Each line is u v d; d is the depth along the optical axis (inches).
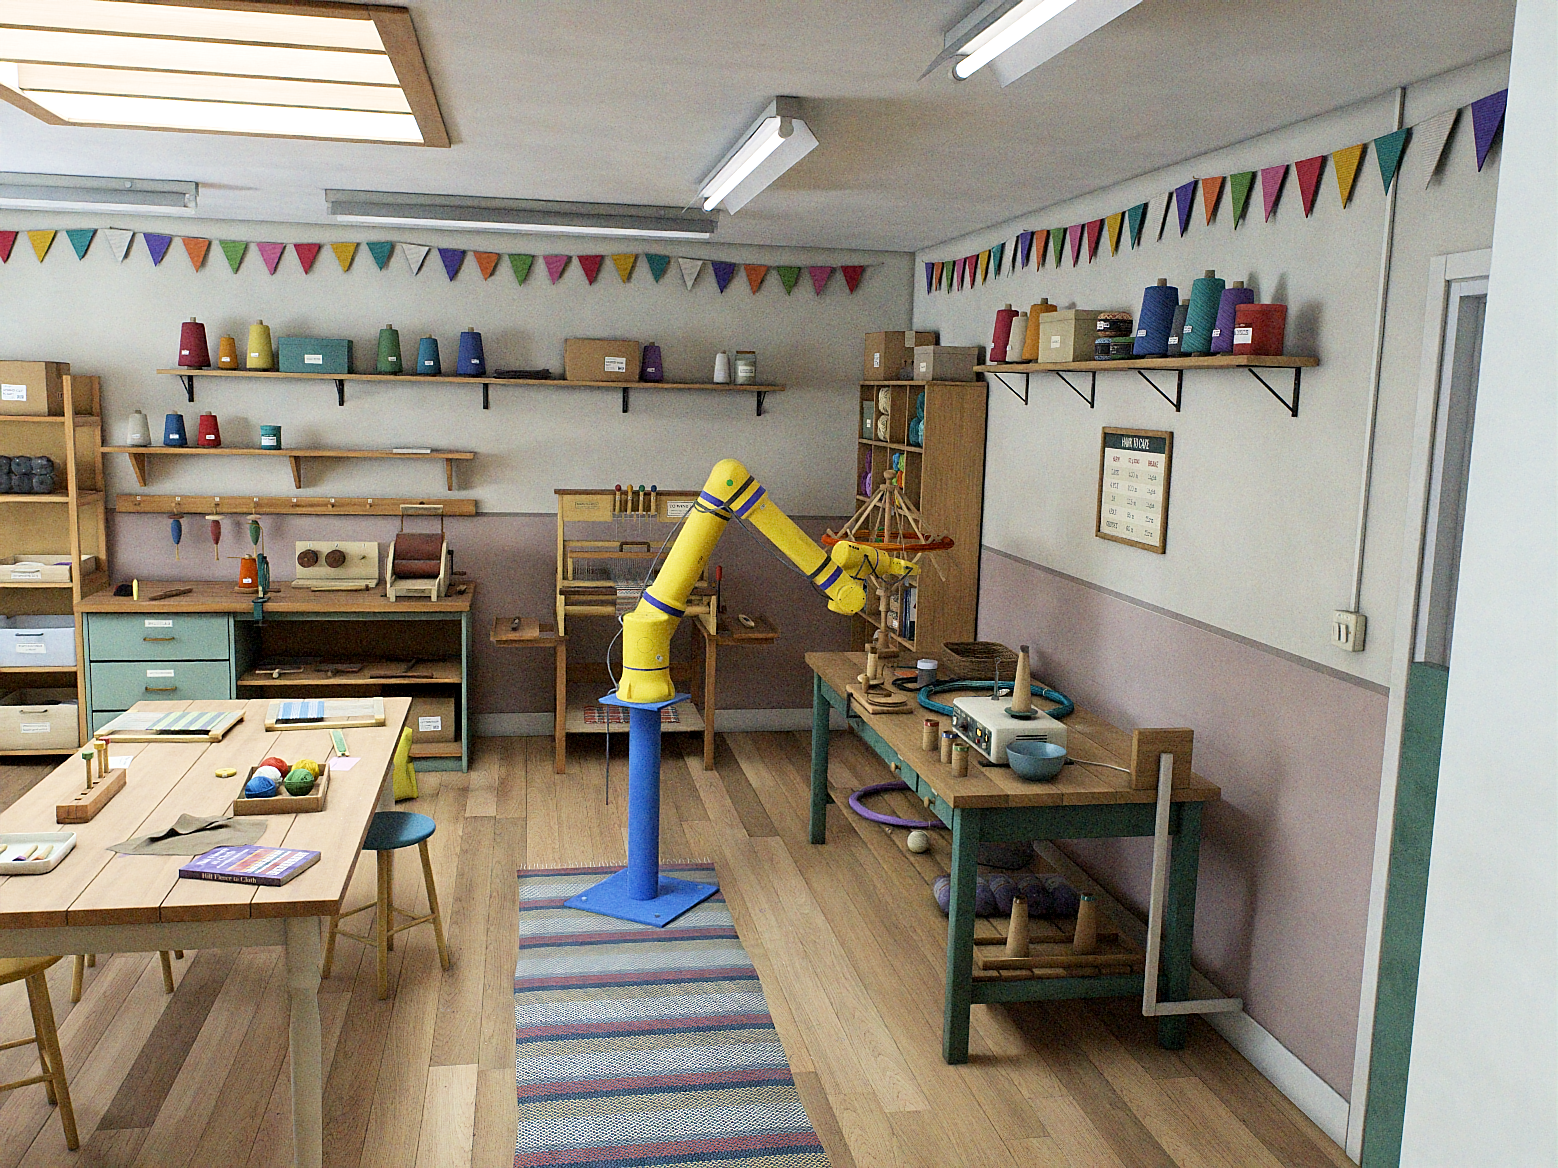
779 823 220.44
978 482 229.49
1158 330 155.42
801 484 273.73
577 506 247.50
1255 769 144.39
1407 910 49.14
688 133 151.33
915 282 270.74
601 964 164.38
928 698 180.09
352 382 255.12
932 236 243.34
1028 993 143.62
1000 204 200.40
